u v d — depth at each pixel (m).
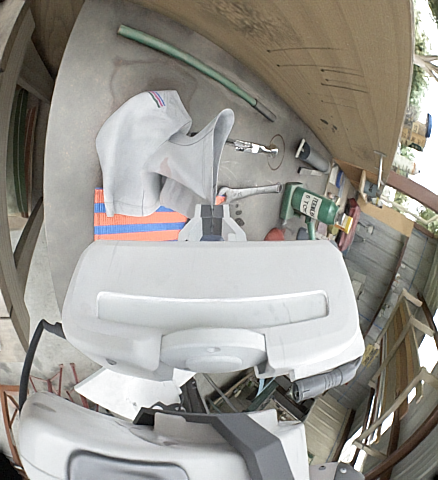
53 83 0.459
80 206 0.234
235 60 0.335
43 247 0.727
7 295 0.153
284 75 0.339
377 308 3.290
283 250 0.124
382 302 3.055
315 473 0.061
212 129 0.192
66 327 0.067
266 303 0.101
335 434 2.750
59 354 0.894
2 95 0.083
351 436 2.567
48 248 0.205
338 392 3.744
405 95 0.166
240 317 0.095
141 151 0.265
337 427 2.935
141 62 0.222
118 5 0.147
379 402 1.330
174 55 0.243
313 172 0.751
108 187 0.225
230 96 0.364
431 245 2.297
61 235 0.219
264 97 0.433
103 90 0.200
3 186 0.159
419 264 2.540
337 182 1.179
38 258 0.708
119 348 0.066
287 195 0.642
